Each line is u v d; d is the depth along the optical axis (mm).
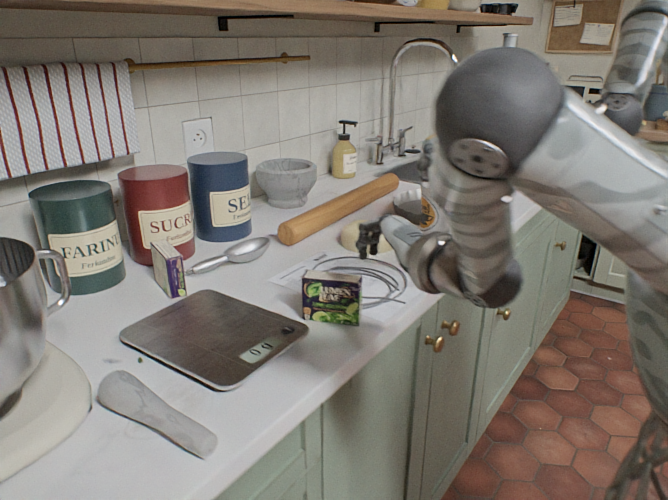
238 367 624
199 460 510
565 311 2583
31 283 482
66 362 608
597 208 283
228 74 1169
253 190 1325
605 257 2574
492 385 1566
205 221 1033
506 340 1577
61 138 851
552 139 267
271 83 1287
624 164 274
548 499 1537
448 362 1157
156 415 531
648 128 2329
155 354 650
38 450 496
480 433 1552
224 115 1188
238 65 1187
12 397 538
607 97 549
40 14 833
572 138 268
